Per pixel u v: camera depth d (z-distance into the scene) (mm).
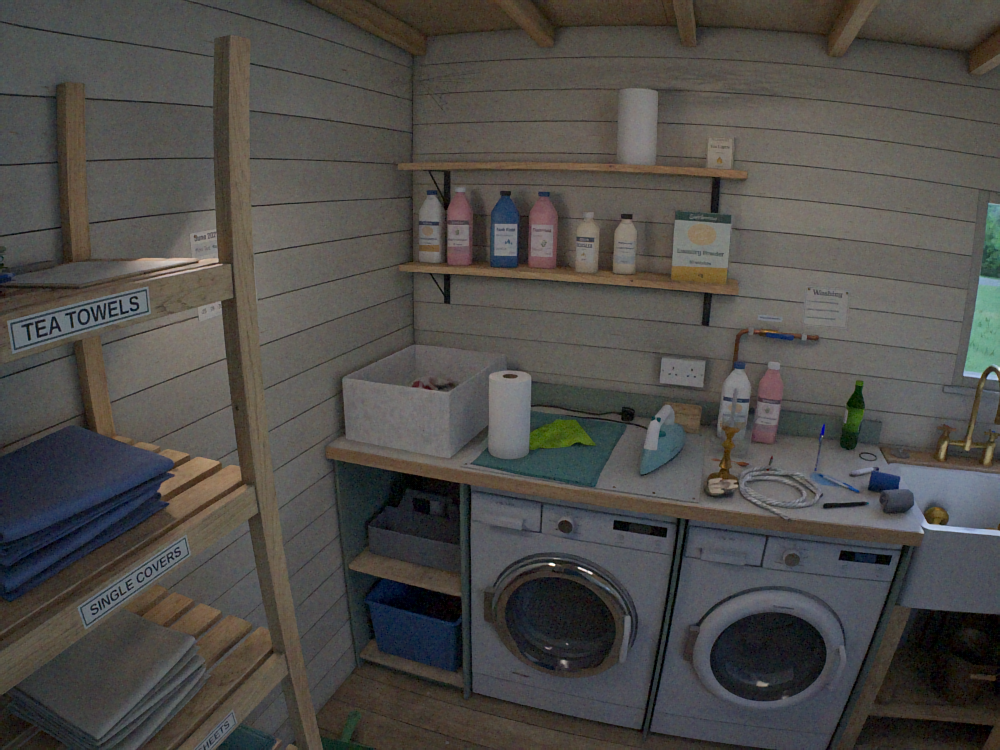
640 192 1978
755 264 1923
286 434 1692
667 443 1777
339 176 1783
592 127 1967
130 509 769
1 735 737
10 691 777
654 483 1663
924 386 1829
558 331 2198
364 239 1966
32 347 543
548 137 2022
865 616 1535
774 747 1745
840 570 1524
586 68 1917
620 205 2010
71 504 665
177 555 775
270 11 1362
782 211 1847
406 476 2414
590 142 1983
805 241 1848
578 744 1851
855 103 1675
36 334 546
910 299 1778
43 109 859
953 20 1311
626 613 1728
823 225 1815
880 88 1633
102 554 706
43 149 877
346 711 1959
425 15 1821
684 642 1740
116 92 1001
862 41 1609
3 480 731
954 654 1635
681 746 1821
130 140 1061
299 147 1583
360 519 2100
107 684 792
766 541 1585
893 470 1769
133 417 1170
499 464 1762
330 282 1817
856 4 1236
